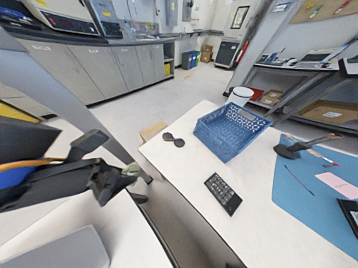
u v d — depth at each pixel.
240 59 2.071
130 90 2.209
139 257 0.279
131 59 1.909
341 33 1.505
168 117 1.873
